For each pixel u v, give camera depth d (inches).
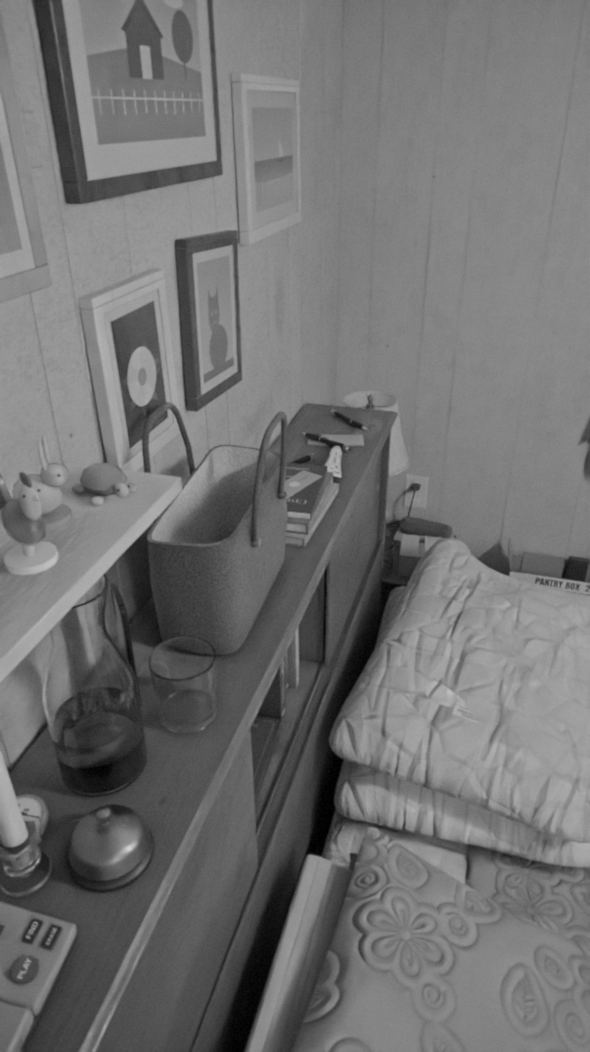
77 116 29.84
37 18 27.83
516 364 78.90
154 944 28.78
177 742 33.68
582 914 49.80
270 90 50.52
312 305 71.36
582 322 74.93
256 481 35.80
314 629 58.65
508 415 81.88
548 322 75.88
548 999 38.69
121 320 35.53
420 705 54.17
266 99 50.23
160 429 40.95
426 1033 36.01
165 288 41.04
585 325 74.99
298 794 51.50
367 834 46.23
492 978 38.76
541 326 76.27
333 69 67.37
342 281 79.99
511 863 53.18
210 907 35.41
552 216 71.07
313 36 60.45
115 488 29.69
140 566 42.72
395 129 71.35
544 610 62.59
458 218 73.57
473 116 68.95
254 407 58.66
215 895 35.95
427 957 38.81
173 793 31.16
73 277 32.43
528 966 39.85
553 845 50.44
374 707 54.23
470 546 91.39
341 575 59.70
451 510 89.71
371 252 77.61
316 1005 37.06
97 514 29.42
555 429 81.11
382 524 76.16
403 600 66.47
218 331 47.34
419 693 55.27
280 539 42.93
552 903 50.49
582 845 50.28
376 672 57.79
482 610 62.30
